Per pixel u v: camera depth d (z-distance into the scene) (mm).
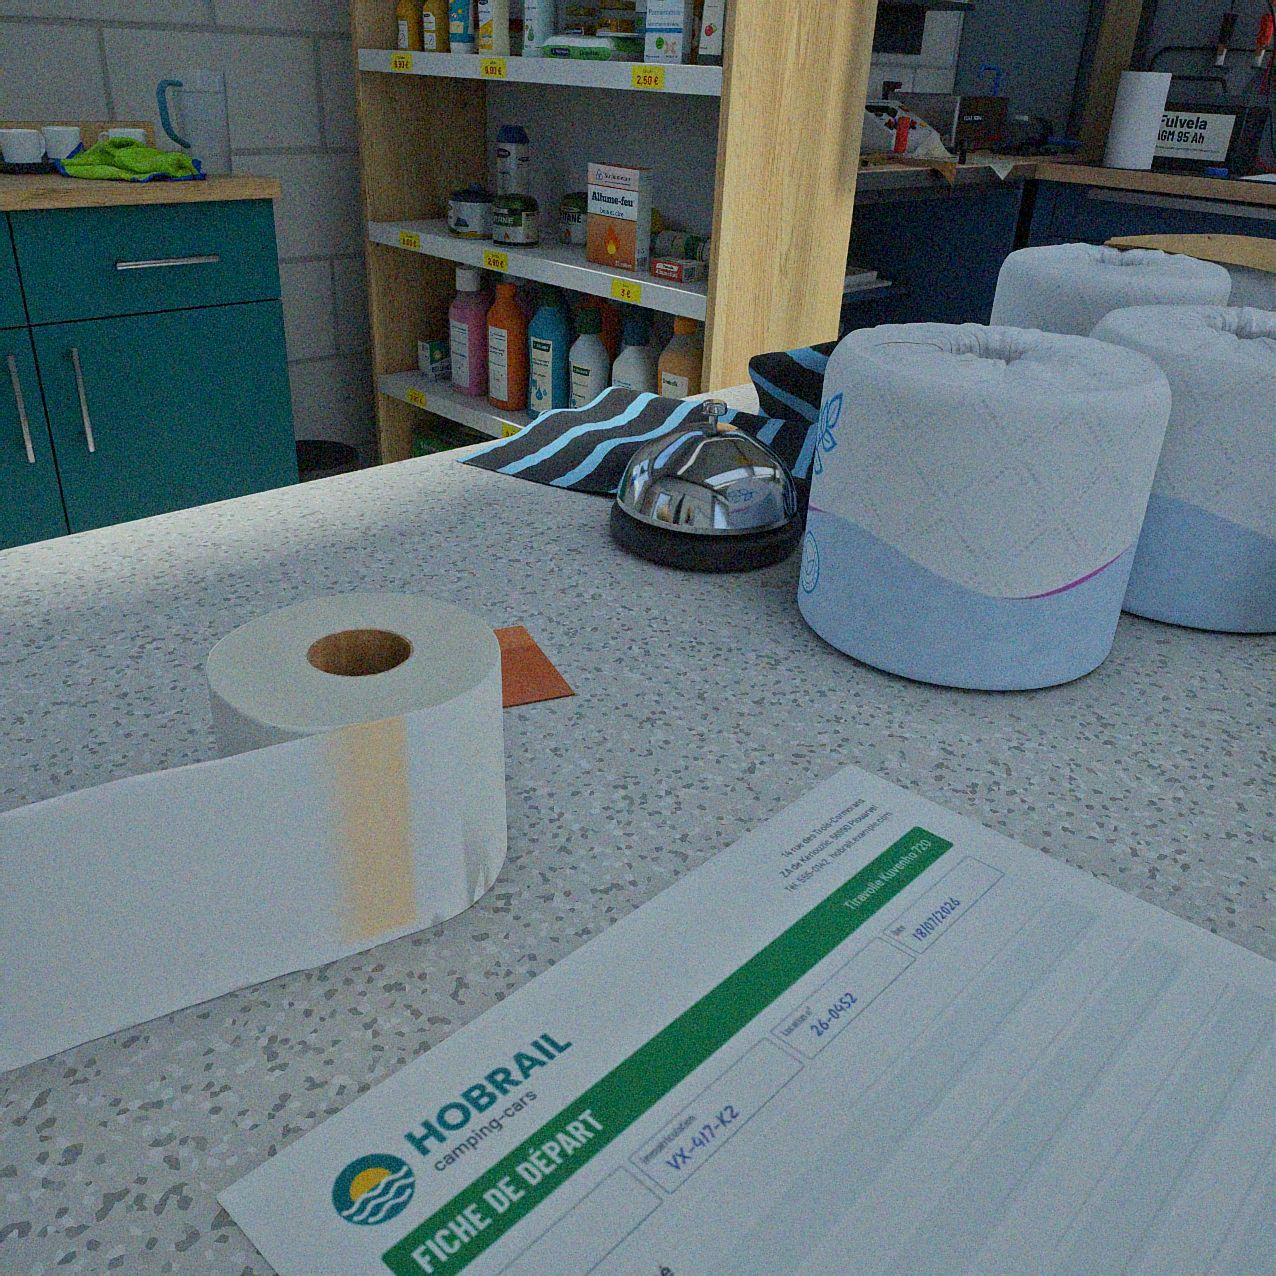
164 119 1867
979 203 3291
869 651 401
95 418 1911
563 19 2247
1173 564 438
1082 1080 243
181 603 431
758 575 477
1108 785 346
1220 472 419
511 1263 201
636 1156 222
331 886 257
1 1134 221
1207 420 414
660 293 1848
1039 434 350
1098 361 376
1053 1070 245
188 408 2017
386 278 2460
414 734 252
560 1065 241
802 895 293
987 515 364
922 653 390
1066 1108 236
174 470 2039
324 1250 202
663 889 294
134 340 1911
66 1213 207
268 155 2433
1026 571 371
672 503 471
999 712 383
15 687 371
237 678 260
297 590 445
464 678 264
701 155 2100
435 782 261
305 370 2669
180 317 1951
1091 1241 210
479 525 514
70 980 233
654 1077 239
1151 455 373
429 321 2574
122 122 2196
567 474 578
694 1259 203
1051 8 3709
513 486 563
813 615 423
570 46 1877
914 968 271
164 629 411
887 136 3203
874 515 383
